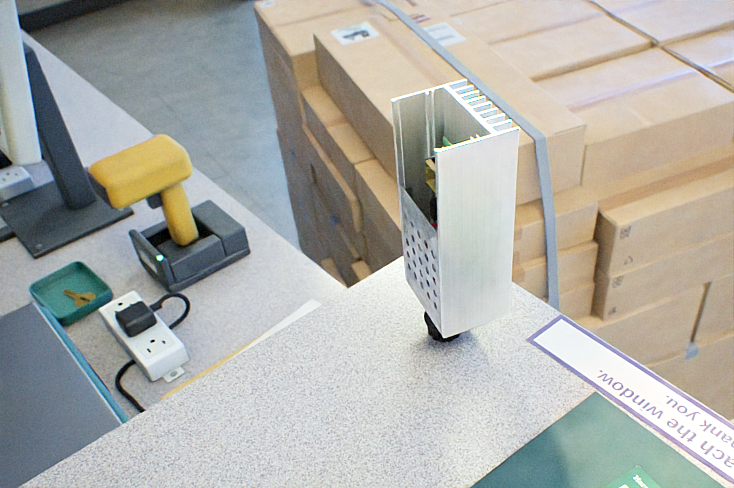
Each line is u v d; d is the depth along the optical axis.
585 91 1.293
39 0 4.033
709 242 1.272
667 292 1.314
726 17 1.442
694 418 0.564
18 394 0.813
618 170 1.234
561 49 1.397
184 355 0.912
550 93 1.297
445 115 0.553
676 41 1.409
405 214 0.595
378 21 1.453
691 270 1.300
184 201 0.992
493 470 0.538
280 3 1.663
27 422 0.783
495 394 0.594
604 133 1.192
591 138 1.184
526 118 1.144
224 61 3.654
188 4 4.235
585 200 1.172
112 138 1.346
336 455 0.561
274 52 1.614
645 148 1.227
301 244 2.101
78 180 1.148
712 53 1.360
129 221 1.152
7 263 1.095
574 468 0.534
